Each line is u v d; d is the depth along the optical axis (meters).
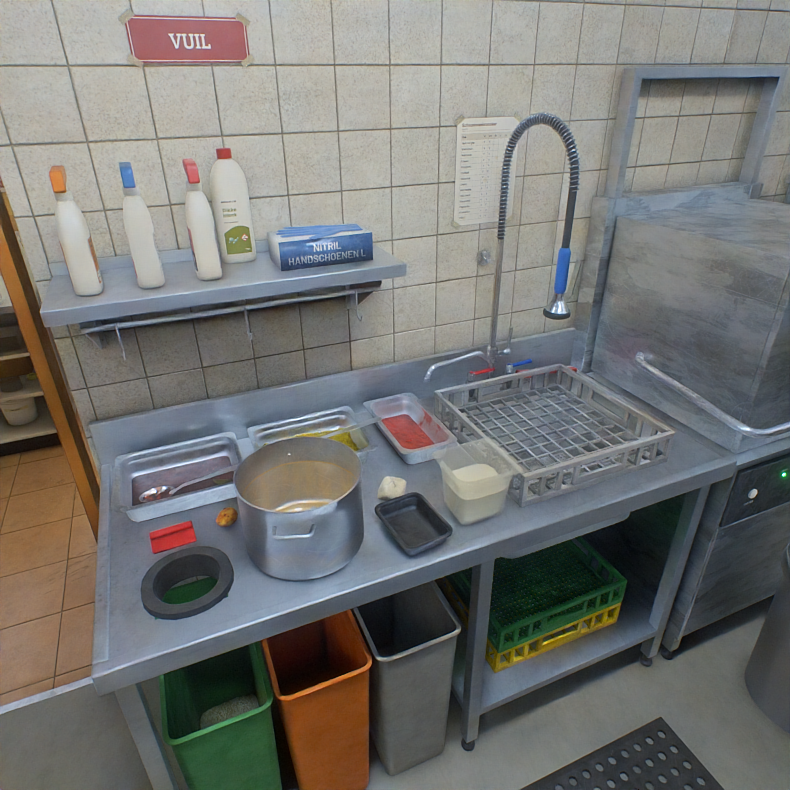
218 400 1.660
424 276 1.775
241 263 1.441
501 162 1.705
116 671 1.039
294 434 1.732
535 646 1.885
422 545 1.275
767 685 1.841
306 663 1.979
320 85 1.420
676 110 1.874
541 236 1.883
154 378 1.580
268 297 1.606
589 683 1.980
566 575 2.002
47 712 1.918
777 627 1.777
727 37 1.828
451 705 1.917
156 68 1.273
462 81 1.555
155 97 1.295
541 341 2.057
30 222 1.306
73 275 1.198
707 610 1.924
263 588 1.221
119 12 1.205
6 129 1.218
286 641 1.897
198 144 1.371
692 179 2.032
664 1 1.687
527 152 1.727
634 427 1.769
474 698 1.657
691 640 2.126
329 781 1.587
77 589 2.392
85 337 1.462
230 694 1.896
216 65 1.317
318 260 1.395
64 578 2.447
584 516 1.405
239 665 1.858
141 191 1.367
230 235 1.404
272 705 1.927
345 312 1.722
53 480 3.069
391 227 1.661
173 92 1.305
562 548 2.118
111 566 1.285
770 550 1.912
